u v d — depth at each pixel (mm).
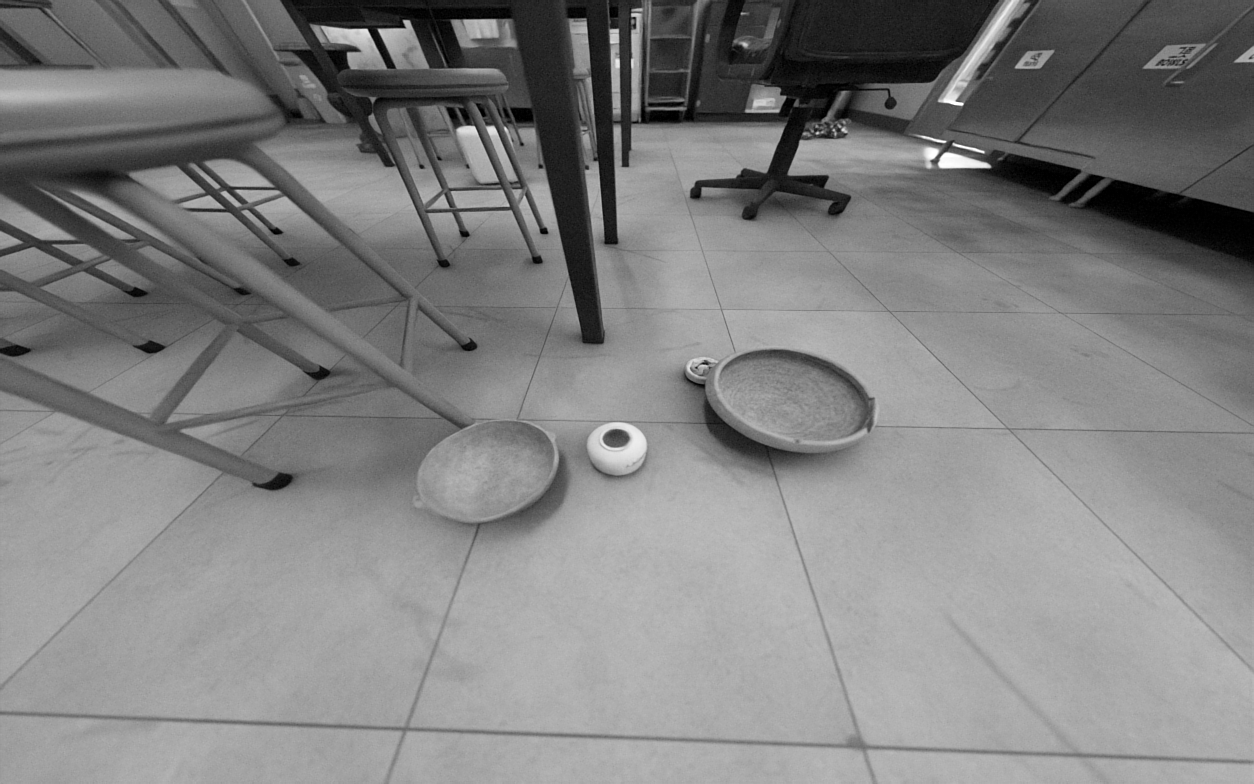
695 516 406
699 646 315
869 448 478
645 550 378
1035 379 582
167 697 291
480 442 444
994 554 373
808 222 1175
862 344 657
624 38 1384
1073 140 1289
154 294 815
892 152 2129
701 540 386
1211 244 1016
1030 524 398
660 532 393
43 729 277
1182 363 611
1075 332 684
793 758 264
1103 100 1208
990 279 855
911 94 2647
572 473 450
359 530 396
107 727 278
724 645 316
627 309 756
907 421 514
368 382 583
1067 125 1308
